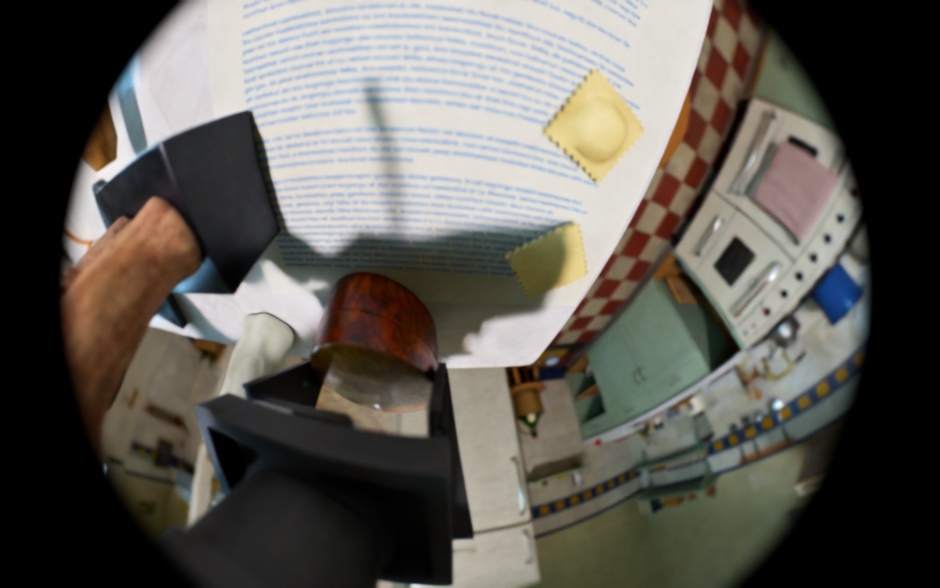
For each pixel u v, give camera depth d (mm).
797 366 406
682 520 795
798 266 315
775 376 551
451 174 100
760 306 518
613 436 1484
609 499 1340
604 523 1174
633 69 58
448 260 137
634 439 1715
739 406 770
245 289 133
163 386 841
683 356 961
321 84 59
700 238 883
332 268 131
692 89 486
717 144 655
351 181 95
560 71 65
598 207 116
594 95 69
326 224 109
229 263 65
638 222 1081
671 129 77
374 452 51
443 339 199
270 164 78
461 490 93
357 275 132
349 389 129
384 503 54
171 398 903
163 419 692
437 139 87
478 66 64
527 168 100
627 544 972
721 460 749
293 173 85
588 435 1712
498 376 1488
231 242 65
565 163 98
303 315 161
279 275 128
